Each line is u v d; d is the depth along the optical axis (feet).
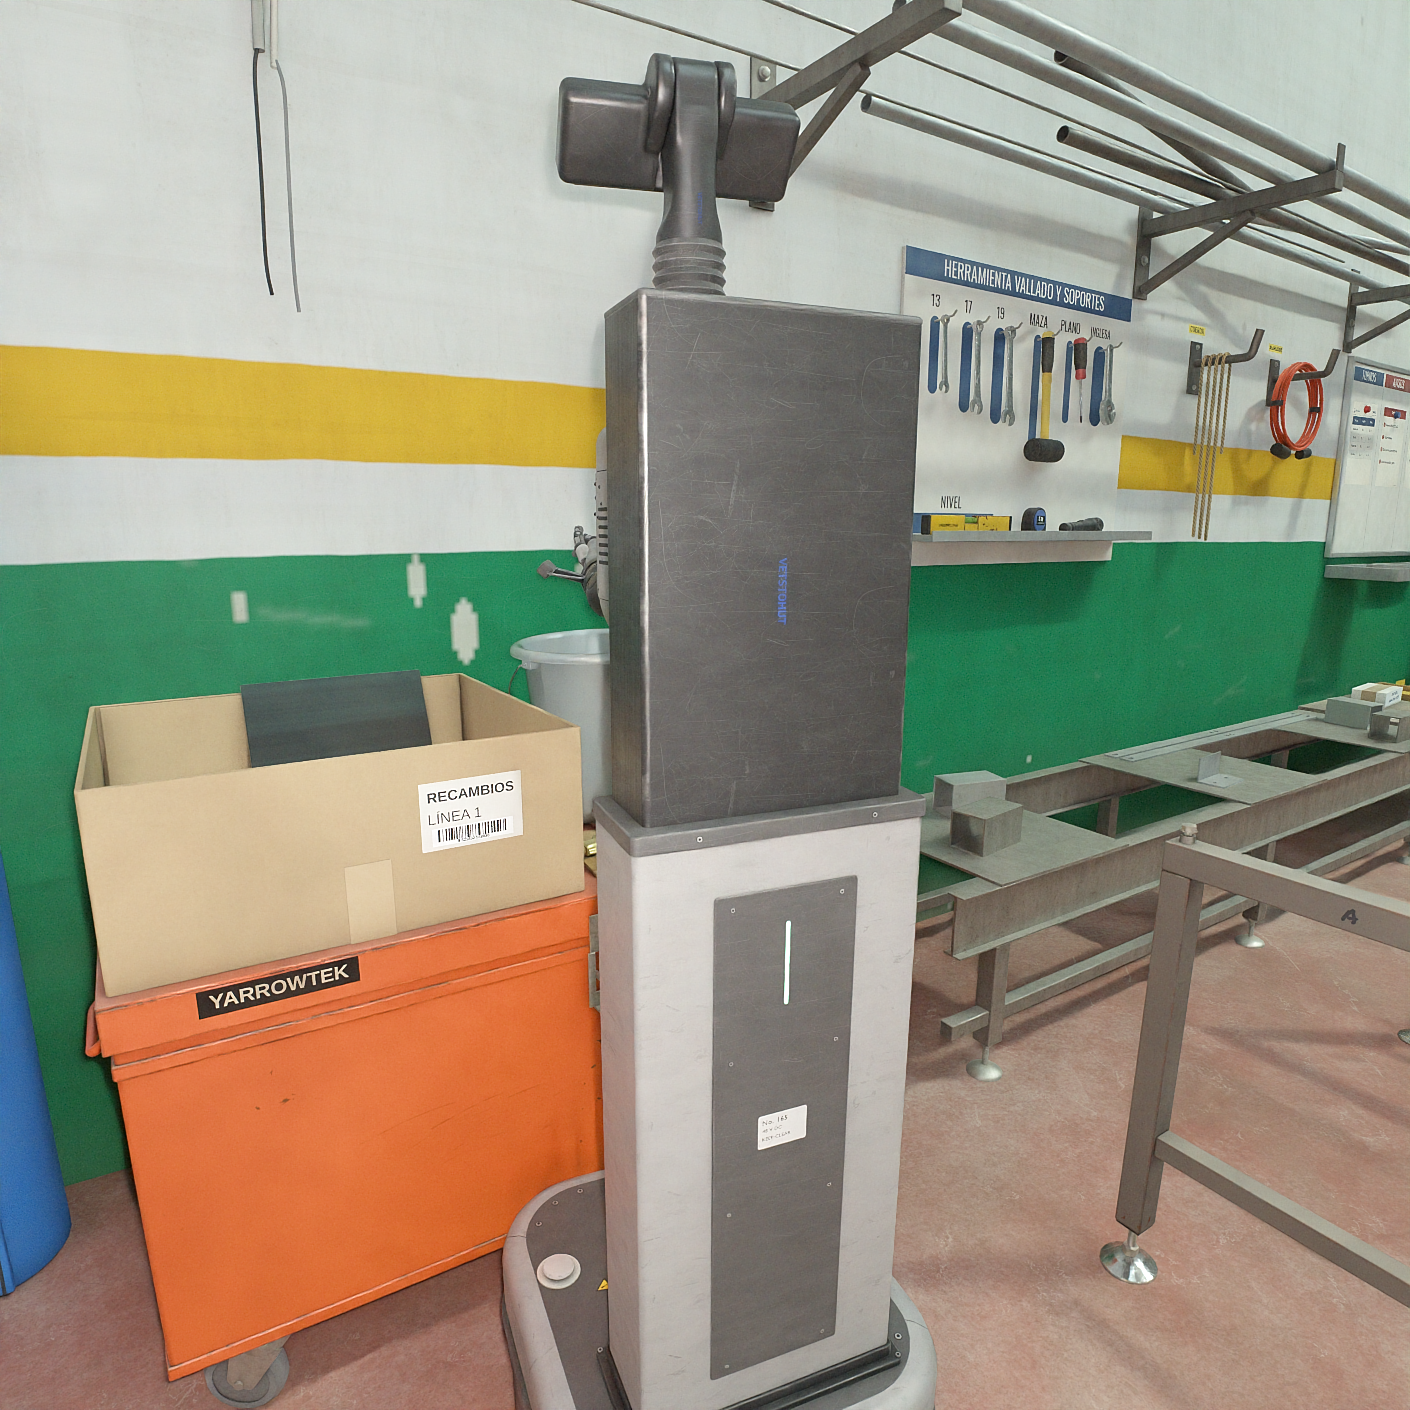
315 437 4.710
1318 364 10.038
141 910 2.859
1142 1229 4.101
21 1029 4.010
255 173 4.342
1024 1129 5.219
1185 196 8.228
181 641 4.544
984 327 7.070
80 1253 4.234
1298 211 9.304
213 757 4.187
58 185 3.937
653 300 1.987
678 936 2.269
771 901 2.346
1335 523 10.742
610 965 2.452
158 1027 2.891
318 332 4.626
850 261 6.332
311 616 4.859
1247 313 9.093
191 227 4.242
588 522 5.626
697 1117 2.400
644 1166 2.366
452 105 4.764
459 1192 3.631
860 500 2.281
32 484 4.093
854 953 2.488
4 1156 3.913
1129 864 6.255
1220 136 8.366
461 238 4.918
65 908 4.466
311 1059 3.209
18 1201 3.980
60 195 3.948
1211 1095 5.503
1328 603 11.149
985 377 7.171
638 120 2.573
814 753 2.374
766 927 2.356
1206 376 8.884
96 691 4.380
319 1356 3.736
